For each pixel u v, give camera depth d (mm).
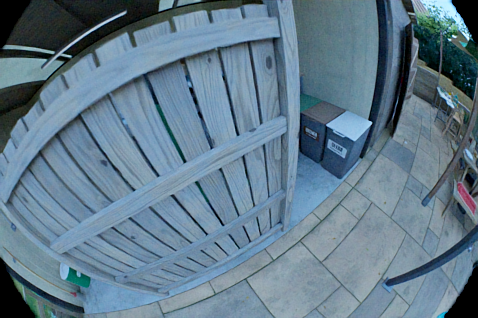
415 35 2370
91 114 289
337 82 1645
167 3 1530
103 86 257
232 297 1000
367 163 1732
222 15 333
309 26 1482
